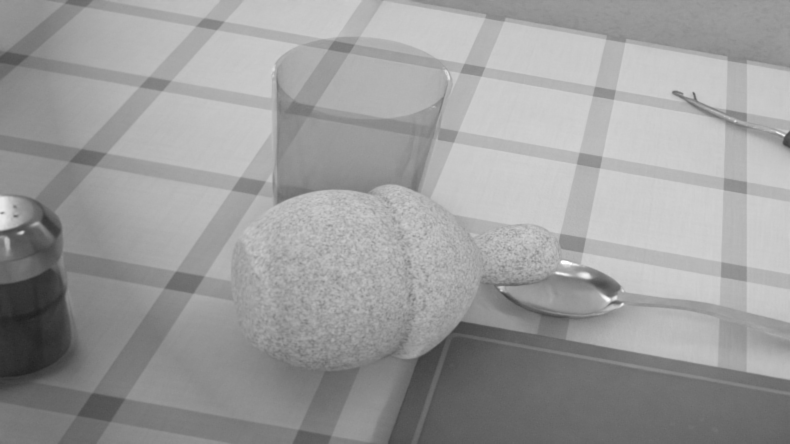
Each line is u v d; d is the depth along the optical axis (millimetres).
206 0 729
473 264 470
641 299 526
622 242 577
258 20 717
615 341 515
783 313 548
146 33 684
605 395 478
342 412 457
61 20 682
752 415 480
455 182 600
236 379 464
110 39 672
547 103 682
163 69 653
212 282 510
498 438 450
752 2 974
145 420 440
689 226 597
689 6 983
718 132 682
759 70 756
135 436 433
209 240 533
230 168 583
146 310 489
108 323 480
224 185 570
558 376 483
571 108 681
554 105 681
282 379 467
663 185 626
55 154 572
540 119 665
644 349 513
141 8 708
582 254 565
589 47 749
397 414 460
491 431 452
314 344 435
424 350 459
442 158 617
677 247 580
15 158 565
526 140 644
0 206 423
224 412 448
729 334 530
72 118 600
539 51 735
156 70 651
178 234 534
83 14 692
